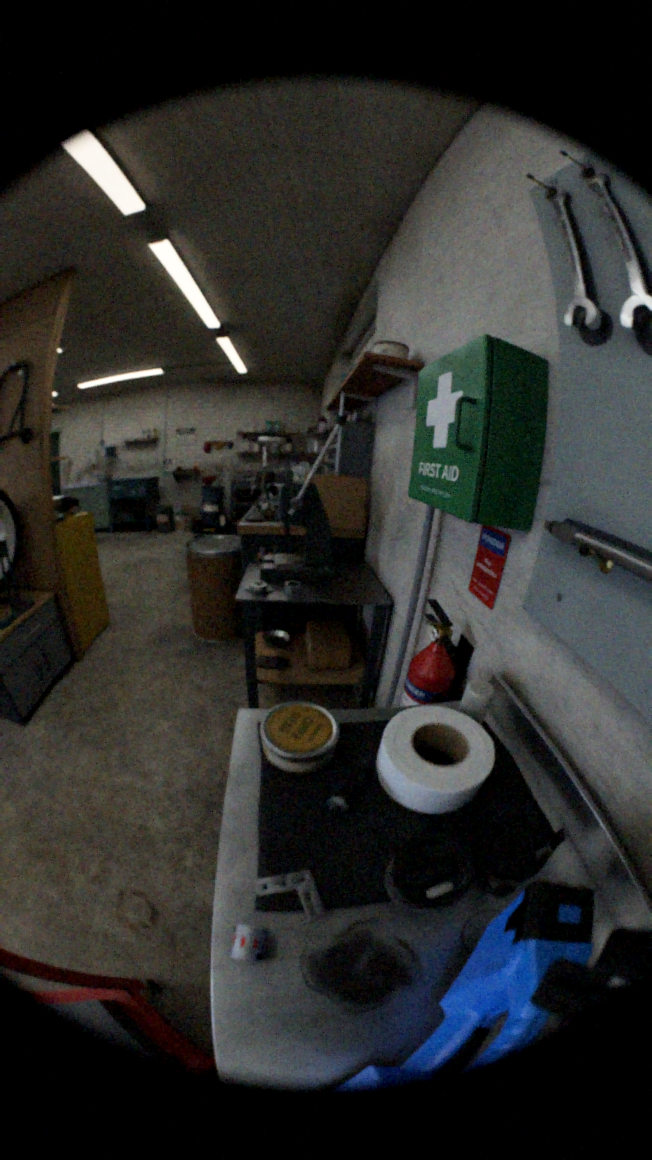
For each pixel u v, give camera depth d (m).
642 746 0.196
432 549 0.849
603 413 0.242
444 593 0.772
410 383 0.962
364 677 1.295
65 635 1.585
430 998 0.084
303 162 0.398
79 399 4.087
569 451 0.315
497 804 0.312
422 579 0.914
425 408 0.571
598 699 0.286
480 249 0.391
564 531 0.310
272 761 0.374
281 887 0.217
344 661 1.382
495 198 0.239
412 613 0.871
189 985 0.289
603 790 0.231
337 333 2.457
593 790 0.248
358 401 1.555
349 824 0.303
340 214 0.770
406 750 0.353
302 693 1.730
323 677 1.335
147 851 0.748
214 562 1.902
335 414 2.685
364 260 1.189
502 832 0.269
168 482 5.043
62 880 0.477
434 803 0.300
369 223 0.824
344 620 1.783
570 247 0.147
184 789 1.057
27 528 1.303
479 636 0.603
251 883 0.222
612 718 0.255
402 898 0.184
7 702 0.992
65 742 1.085
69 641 1.604
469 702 0.434
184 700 1.559
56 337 0.942
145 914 0.505
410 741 0.368
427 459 0.578
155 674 1.716
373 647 1.218
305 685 1.797
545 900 0.112
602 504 0.271
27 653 1.172
